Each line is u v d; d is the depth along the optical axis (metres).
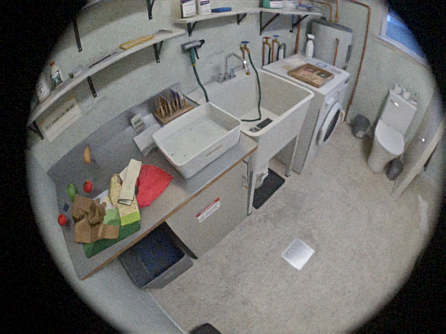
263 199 1.694
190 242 1.021
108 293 0.563
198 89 1.232
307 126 1.460
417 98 1.366
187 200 0.718
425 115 1.304
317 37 1.604
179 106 1.070
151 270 1.234
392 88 1.582
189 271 1.268
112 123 0.912
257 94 1.531
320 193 1.705
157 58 0.923
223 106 1.333
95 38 0.586
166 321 0.831
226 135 0.765
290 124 1.171
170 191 0.724
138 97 0.977
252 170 1.176
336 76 1.408
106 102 0.834
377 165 1.745
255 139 0.956
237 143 0.888
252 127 1.432
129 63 0.819
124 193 0.677
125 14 0.625
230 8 0.932
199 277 1.238
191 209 0.845
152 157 0.845
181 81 1.139
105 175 0.774
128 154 0.862
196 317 1.001
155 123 0.961
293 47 1.784
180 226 0.852
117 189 0.695
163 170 0.794
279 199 1.691
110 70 0.756
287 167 1.762
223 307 1.071
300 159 1.722
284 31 1.542
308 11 1.295
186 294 1.133
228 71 1.377
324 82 1.266
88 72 0.540
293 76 1.333
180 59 1.040
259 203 1.669
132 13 0.649
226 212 1.147
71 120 0.702
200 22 0.968
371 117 2.071
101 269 0.696
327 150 2.065
